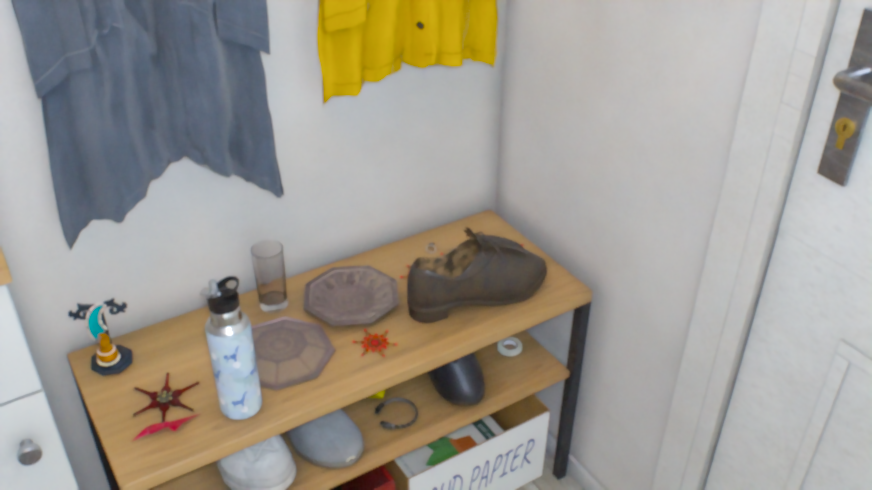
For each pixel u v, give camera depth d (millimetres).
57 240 1292
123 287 1395
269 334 1402
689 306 1362
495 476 1725
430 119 1570
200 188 1382
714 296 1289
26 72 1147
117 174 1174
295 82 1381
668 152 1298
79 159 1183
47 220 1267
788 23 1035
